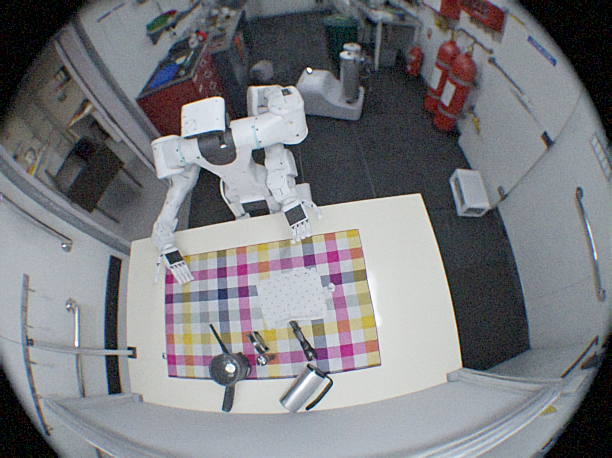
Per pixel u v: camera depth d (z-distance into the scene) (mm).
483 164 1745
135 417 603
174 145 657
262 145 687
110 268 1121
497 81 1186
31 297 541
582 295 721
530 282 1331
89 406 536
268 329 920
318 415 731
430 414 518
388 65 2647
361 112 2334
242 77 2212
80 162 1569
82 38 574
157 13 1317
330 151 2170
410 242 993
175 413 742
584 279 717
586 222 656
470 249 1703
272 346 904
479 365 1372
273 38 3298
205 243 1095
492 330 1442
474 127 1727
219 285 1015
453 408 499
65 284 780
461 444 260
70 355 696
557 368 615
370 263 982
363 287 950
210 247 1085
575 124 577
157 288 1041
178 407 830
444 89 1745
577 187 736
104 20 691
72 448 373
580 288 751
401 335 864
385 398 782
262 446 498
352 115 2207
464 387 627
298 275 992
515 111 1130
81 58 691
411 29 2158
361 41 2870
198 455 413
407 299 911
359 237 1026
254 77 2802
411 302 905
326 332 904
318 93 2067
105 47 858
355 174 2052
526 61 752
